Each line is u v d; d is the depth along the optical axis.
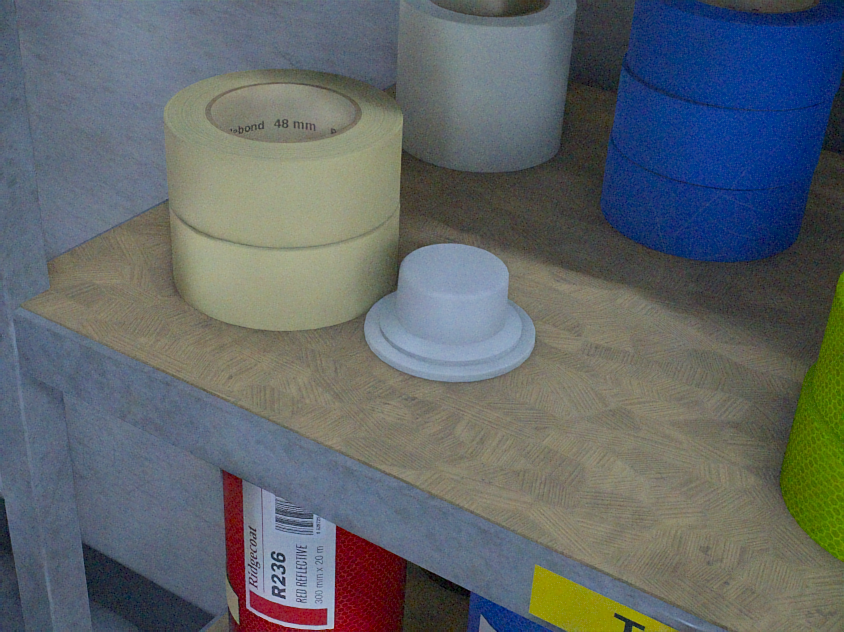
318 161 0.611
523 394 0.619
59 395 0.716
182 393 0.611
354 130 0.643
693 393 0.627
